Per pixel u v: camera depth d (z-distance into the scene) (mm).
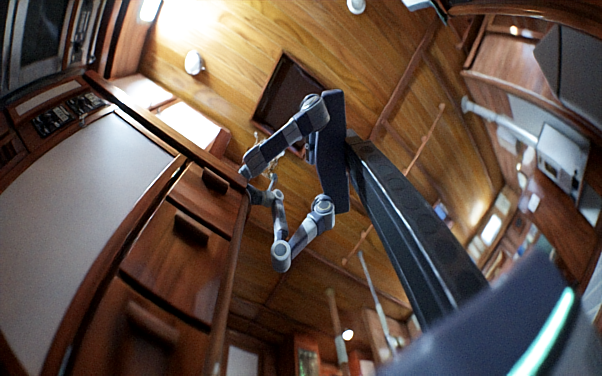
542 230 838
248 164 793
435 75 1752
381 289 2933
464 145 2080
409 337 3139
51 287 134
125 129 512
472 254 2632
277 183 2101
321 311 3037
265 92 1856
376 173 663
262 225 2266
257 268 2568
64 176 250
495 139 1889
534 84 785
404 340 2983
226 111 1716
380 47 1646
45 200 180
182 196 526
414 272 426
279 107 1884
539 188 939
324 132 935
